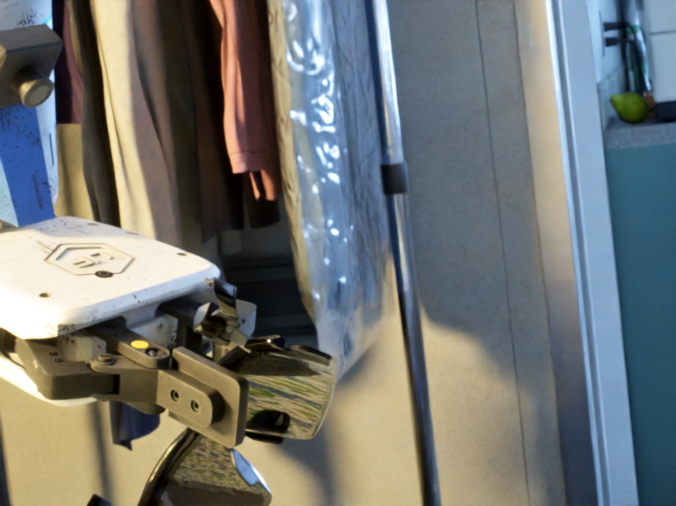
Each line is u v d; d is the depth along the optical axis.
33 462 2.808
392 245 2.379
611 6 5.577
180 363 0.766
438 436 2.697
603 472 2.812
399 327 2.691
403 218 2.369
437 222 2.667
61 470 2.802
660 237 3.961
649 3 3.993
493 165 2.647
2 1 0.944
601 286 3.719
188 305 0.819
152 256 0.832
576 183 2.778
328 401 0.762
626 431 3.738
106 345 0.782
